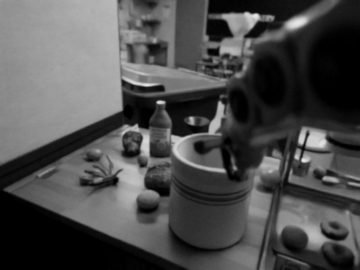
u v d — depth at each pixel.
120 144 1.288
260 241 0.750
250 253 0.709
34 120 0.988
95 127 1.300
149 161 1.146
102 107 1.328
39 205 0.852
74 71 1.113
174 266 0.674
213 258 0.689
